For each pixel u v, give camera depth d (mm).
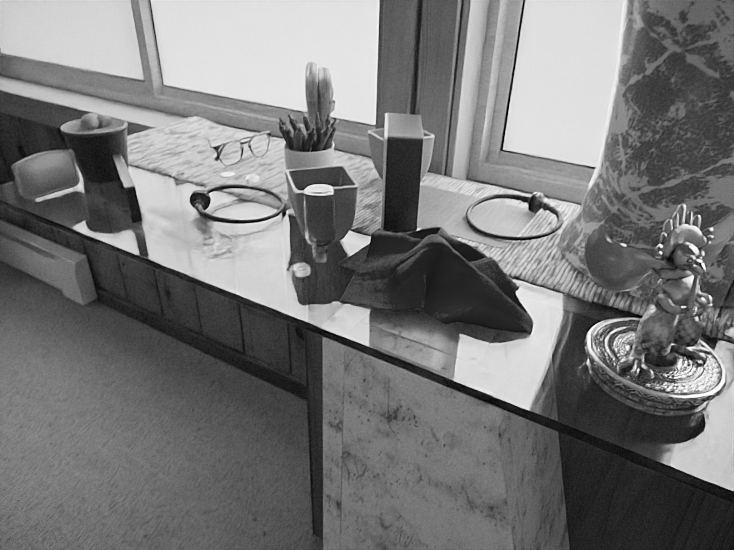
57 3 1601
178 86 1539
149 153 1092
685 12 543
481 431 572
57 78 1735
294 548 1204
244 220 812
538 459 682
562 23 975
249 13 1311
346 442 698
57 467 1374
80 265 1888
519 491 626
